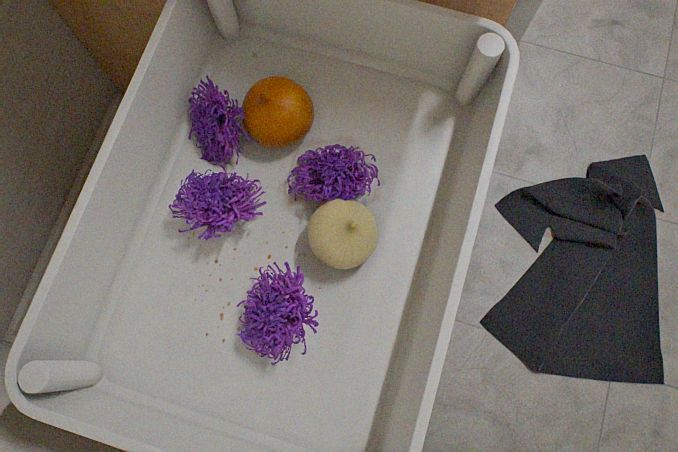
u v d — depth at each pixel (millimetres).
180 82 478
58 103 818
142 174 458
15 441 403
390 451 398
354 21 473
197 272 465
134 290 461
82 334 434
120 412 401
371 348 449
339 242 422
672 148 1084
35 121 780
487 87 468
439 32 454
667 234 1040
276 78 461
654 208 1052
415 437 356
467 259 386
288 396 439
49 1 728
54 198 878
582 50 1140
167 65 452
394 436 401
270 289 427
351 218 422
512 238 1039
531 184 1066
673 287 1014
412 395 389
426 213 477
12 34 691
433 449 945
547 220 1045
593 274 1007
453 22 440
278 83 455
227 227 475
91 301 435
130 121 423
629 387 970
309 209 479
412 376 406
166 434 385
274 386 441
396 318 455
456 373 977
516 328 994
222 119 470
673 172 1071
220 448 390
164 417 420
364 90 508
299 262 467
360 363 446
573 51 1139
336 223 423
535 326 992
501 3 475
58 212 900
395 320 454
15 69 713
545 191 1042
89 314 436
